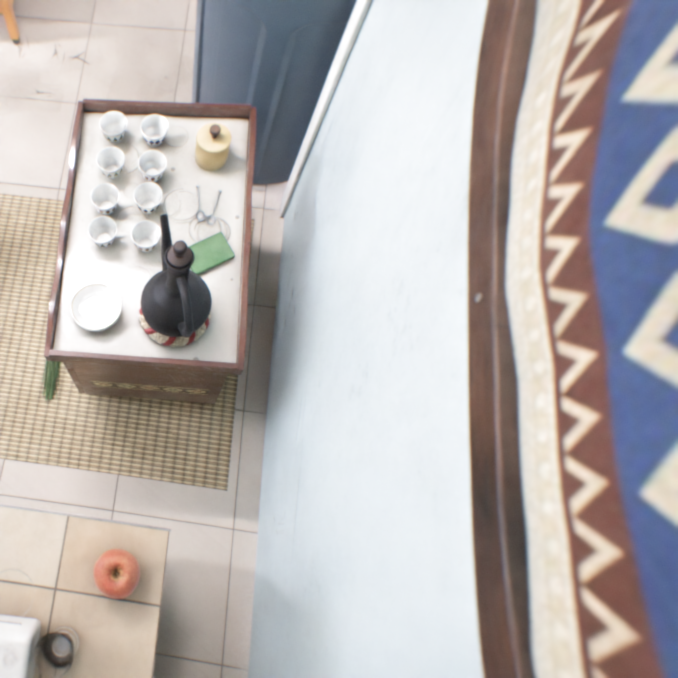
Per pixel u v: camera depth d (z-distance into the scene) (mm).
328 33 1226
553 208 421
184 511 1485
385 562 638
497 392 434
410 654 558
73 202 1249
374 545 675
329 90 1235
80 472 1527
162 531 779
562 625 367
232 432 1535
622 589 335
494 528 415
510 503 411
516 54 513
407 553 586
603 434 354
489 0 572
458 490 502
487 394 444
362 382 790
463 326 531
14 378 1607
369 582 677
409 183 718
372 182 872
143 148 1279
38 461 1539
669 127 359
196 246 1190
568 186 413
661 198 347
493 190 482
